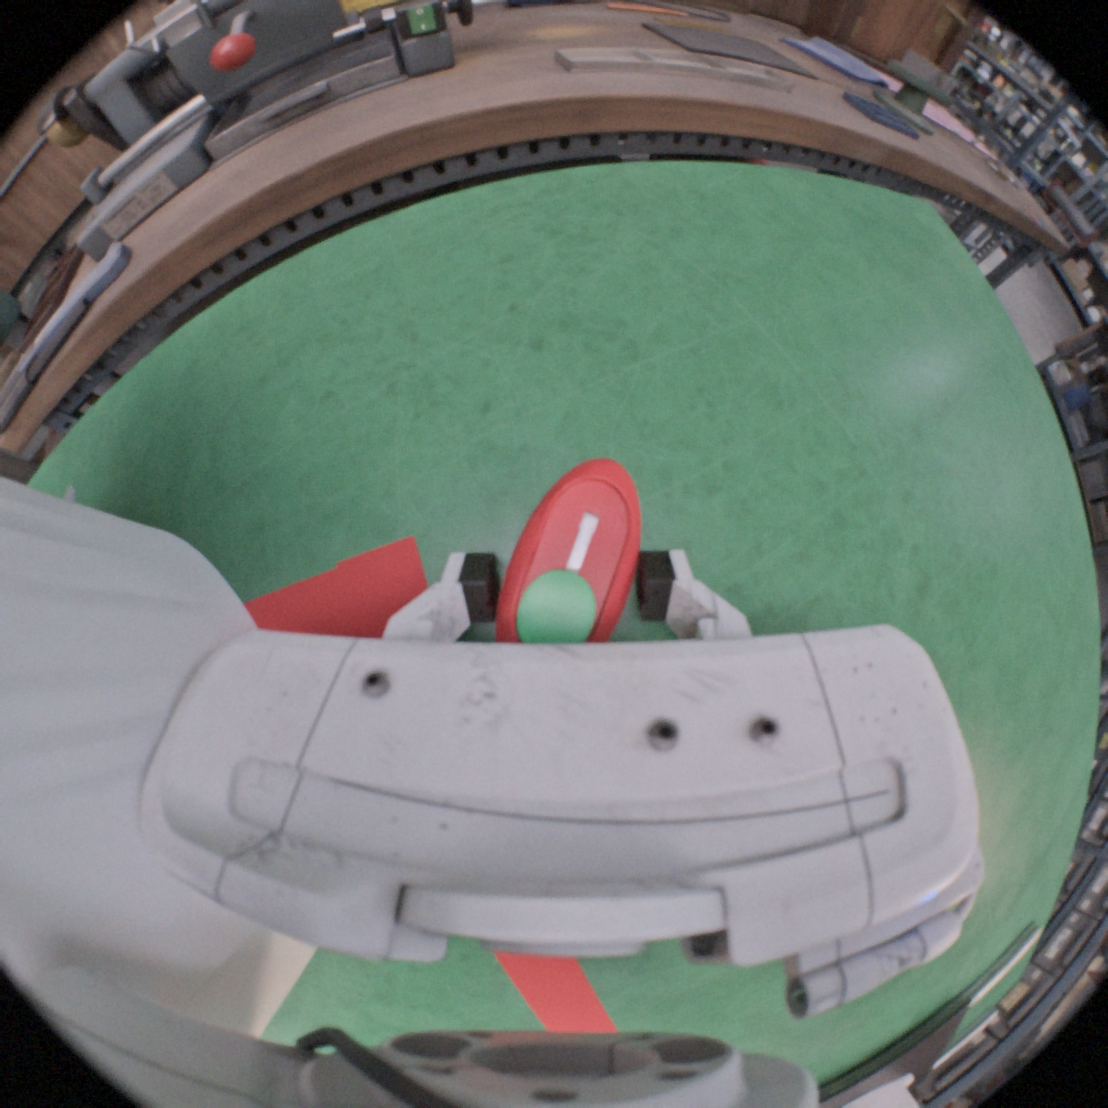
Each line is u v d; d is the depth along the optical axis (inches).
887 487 6.23
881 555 6.09
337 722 3.11
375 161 7.04
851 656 3.40
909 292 6.88
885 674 3.17
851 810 2.34
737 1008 4.90
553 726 3.13
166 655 3.53
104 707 2.24
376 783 2.72
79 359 6.64
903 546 6.11
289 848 2.15
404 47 5.41
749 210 7.03
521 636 5.08
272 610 5.98
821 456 6.29
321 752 2.87
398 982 5.08
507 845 2.46
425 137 6.84
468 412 6.36
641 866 2.30
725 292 6.67
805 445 6.31
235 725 2.96
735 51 7.21
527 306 6.60
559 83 6.53
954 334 6.77
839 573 6.05
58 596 2.17
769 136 7.91
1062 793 5.09
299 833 2.37
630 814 2.62
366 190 8.73
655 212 6.95
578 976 5.16
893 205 7.43
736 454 6.28
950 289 7.01
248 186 6.19
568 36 7.35
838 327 6.64
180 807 2.05
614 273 6.70
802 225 7.03
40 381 5.82
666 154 35.78
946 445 6.36
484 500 6.19
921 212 7.51
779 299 6.68
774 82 6.56
